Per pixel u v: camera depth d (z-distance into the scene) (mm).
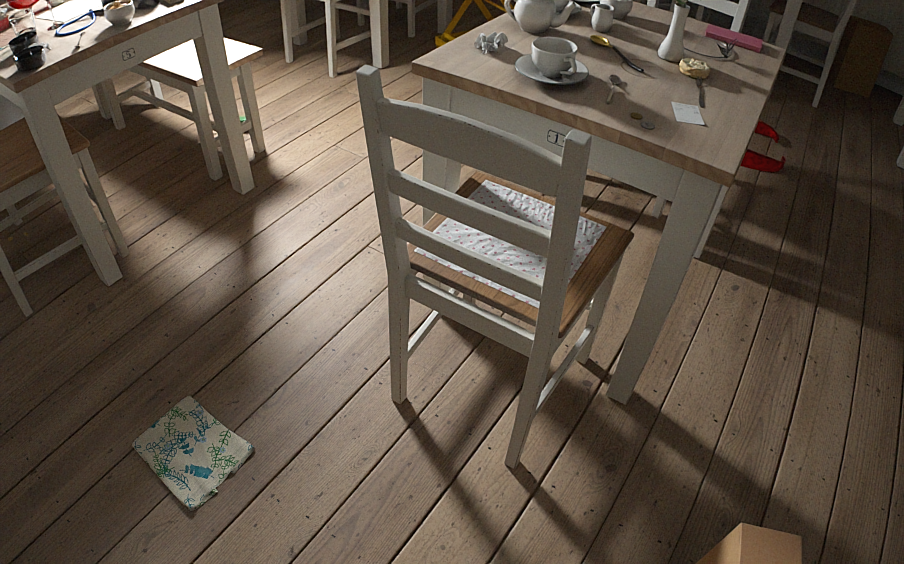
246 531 1198
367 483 1299
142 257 1833
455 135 800
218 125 1888
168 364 1522
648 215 2048
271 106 2586
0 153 1496
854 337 1632
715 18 3473
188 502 1223
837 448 1349
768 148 2465
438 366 1548
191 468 1286
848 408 1440
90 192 1725
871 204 2177
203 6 1561
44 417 1368
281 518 1226
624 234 1254
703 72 1177
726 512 1239
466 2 2767
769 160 2256
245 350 1578
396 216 1043
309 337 1609
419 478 1311
